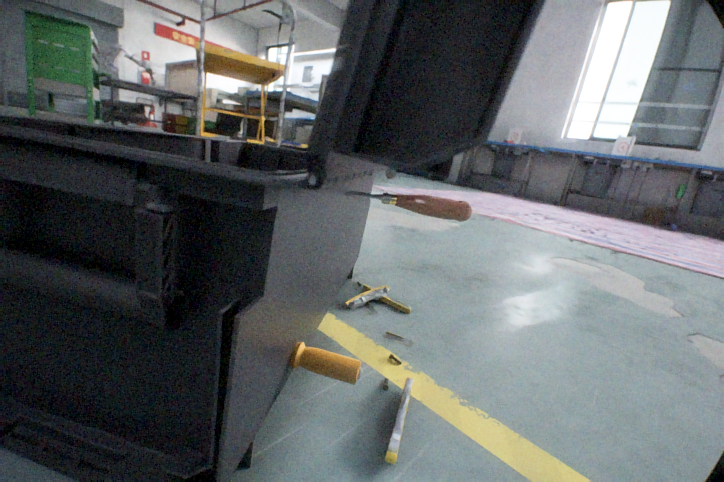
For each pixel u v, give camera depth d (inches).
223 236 7.57
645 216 167.78
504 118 220.45
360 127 5.48
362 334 18.80
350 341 17.90
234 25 386.17
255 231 7.39
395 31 5.37
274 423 11.92
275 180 5.90
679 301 36.26
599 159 165.71
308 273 11.62
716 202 139.73
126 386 9.29
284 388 13.70
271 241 7.37
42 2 264.22
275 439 11.28
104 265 8.45
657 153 169.89
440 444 12.20
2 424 9.55
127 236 8.10
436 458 11.58
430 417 13.45
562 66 195.42
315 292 13.68
